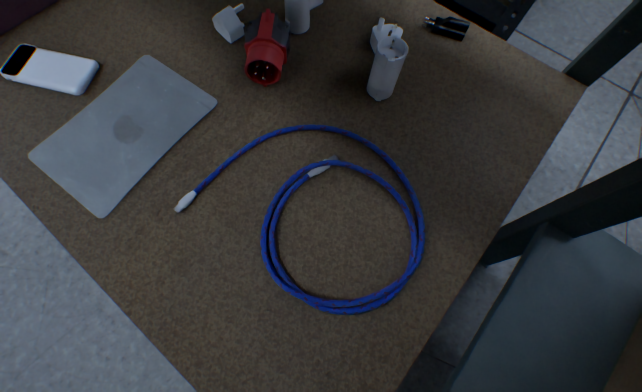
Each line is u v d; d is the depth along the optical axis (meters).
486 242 0.447
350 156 0.493
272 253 0.430
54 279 0.601
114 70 0.548
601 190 0.355
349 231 0.451
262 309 0.412
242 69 0.552
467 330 0.580
